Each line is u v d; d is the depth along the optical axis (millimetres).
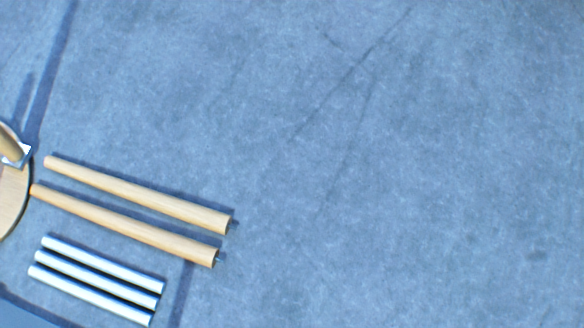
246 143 1241
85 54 1326
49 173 1215
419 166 1221
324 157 1229
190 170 1218
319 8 1370
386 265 1144
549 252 1150
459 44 1335
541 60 1322
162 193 1171
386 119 1262
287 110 1270
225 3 1377
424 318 1104
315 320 1104
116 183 1174
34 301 1111
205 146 1238
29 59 1324
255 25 1352
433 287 1126
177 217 1159
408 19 1360
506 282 1128
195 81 1297
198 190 1202
